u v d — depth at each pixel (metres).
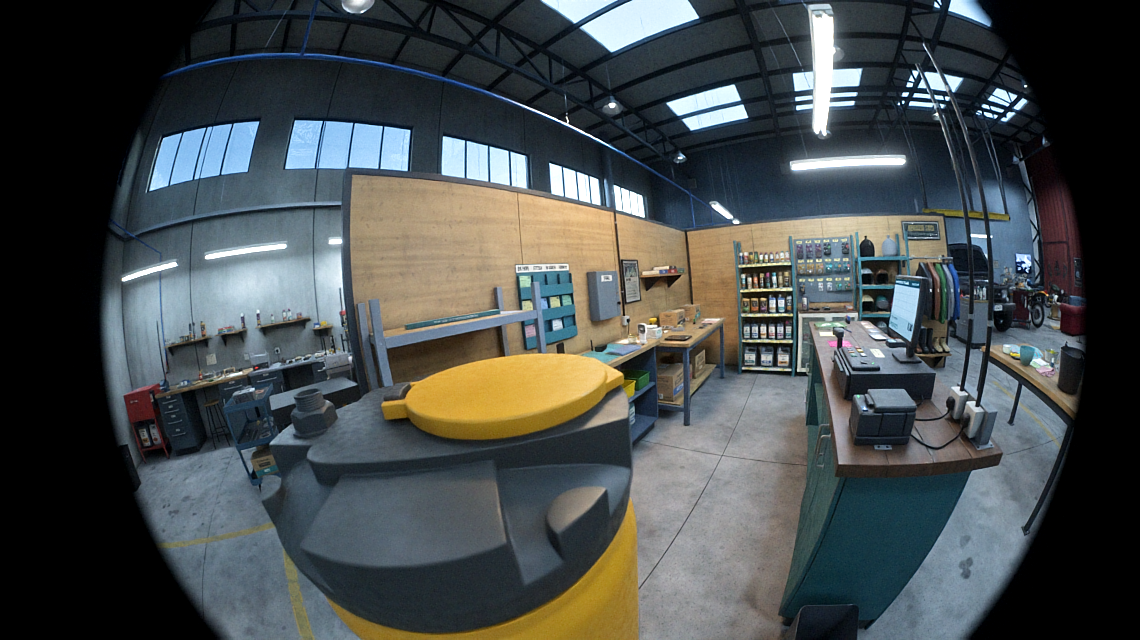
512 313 1.525
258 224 2.506
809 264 3.510
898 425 0.516
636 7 3.769
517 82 6.016
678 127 9.176
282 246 2.623
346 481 0.346
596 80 6.339
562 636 0.322
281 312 2.970
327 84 2.923
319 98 2.893
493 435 0.469
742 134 9.373
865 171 7.267
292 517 0.263
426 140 4.910
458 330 1.242
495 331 1.857
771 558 1.058
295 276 3.163
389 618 0.203
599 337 2.743
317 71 2.641
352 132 3.685
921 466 0.393
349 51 3.014
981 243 4.175
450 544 0.261
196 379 1.506
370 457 0.395
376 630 0.217
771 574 0.955
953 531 0.448
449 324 1.251
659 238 3.828
